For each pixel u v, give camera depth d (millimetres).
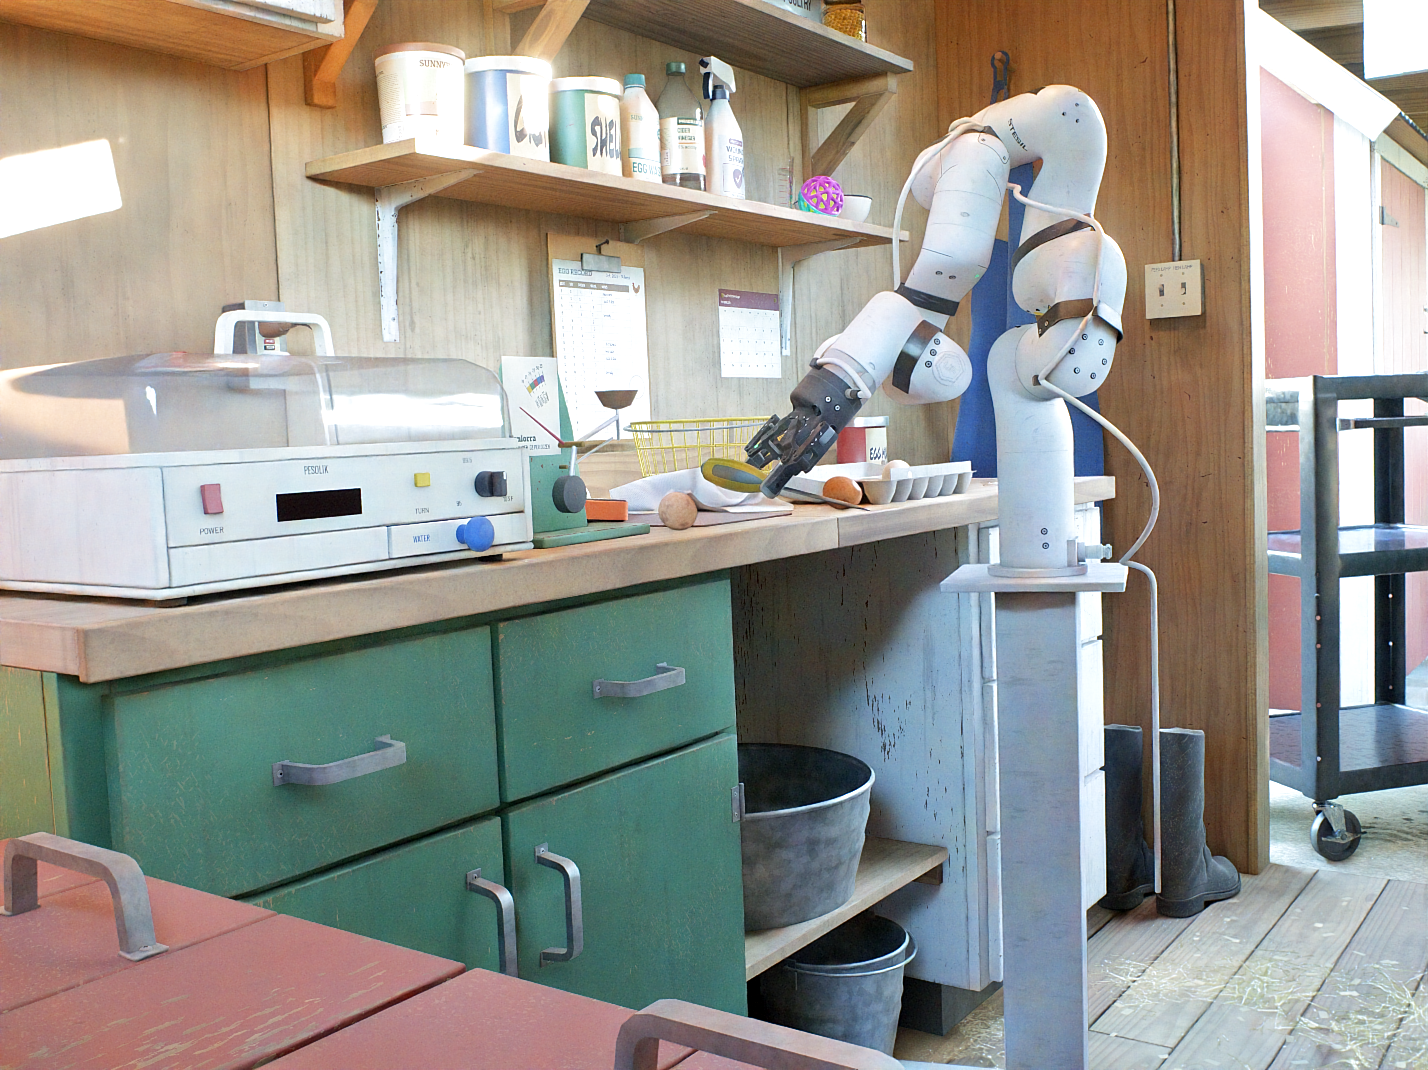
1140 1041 2195
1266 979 2407
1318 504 2929
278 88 1748
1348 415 4352
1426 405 5254
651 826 1475
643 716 1463
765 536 1611
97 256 1553
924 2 3175
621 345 2260
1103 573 1733
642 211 2183
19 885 713
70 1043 554
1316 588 2944
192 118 1649
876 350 1633
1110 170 3010
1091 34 3008
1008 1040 1784
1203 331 2924
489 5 2029
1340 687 4447
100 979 622
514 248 2097
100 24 1486
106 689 993
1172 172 2913
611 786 1421
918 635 2208
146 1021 574
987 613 2169
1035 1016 1771
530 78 1903
